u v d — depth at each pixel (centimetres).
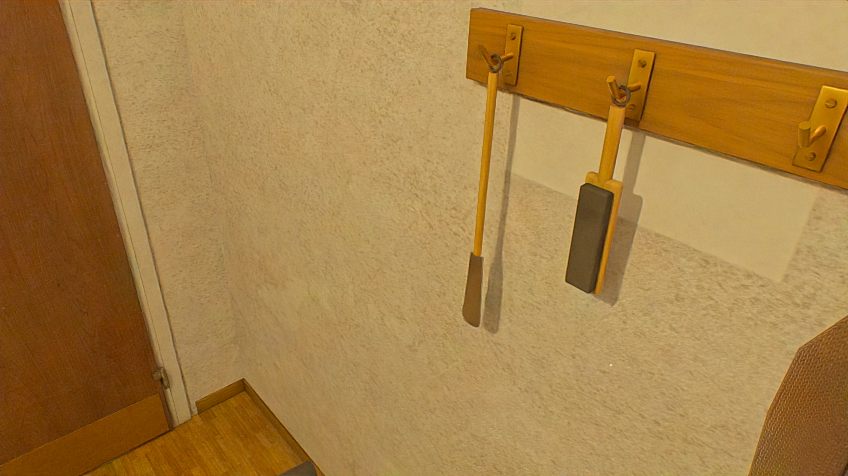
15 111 130.6
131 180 155.9
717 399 65.1
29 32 126.6
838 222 50.4
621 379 74.9
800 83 47.5
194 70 154.9
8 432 158.9
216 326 195.9
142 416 186.6
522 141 75.0
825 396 47.5
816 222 51.7
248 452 191.2
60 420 167.9
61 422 168.4
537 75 67.3
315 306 142.8
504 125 76.5
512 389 93.0
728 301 60.4
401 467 134.1
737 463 65.7
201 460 187.9
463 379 102.9
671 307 65.9
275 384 187.1
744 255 57.6
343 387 145.3
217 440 195.1
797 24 48.1
